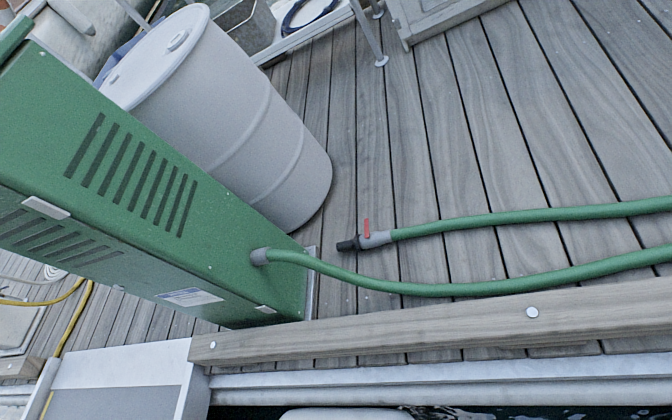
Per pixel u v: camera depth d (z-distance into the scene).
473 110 1.252
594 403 0.788
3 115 0.541
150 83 0.863
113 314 1.741
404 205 1.194
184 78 0.886
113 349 1.594
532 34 1.293
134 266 0.785
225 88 0.958
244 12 1.818
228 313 1.070
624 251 0.818
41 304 1.888
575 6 1.266
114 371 1.513
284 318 1.094
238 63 1.003
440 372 0.918
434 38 1.568
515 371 0.839
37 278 2.426
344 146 1.506
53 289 2.216
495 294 0.911
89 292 1.944
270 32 1.729
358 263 1.170
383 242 1.126
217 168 1.051
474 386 0.898
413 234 1.083
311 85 1.893
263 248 0.964
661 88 0.963
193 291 0.907
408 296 1.025
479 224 1.001
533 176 1.019
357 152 1.445
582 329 0.681
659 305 0.642
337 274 0.986
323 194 1.347
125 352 1.540
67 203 0.593
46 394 1.670
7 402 1.980
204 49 0.913
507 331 0.741
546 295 0.739
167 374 1.347
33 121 0.576
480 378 0.867
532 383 0.842
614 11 1.164
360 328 0.910
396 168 1.295
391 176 1.294
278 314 1.062
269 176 1.148
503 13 1.426
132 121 0.743
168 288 0.900
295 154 1.196
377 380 0.987
